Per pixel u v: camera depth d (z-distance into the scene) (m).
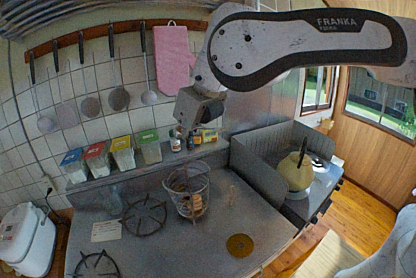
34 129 0.301
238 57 0.125
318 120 1.373
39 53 0.210
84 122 0.419
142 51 0.393
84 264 0.271
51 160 0.379
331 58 0.087
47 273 0.184
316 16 0.074
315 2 0.667
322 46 0.086
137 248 0.383
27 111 0.261
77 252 0.302
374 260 0.128
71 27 0.249
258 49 0.113
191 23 0.440
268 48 0.110
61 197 0.444
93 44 0.326
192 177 0.744
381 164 0.989
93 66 0.361
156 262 0.346
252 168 0.653
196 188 0.670
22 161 0.288
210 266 0.342
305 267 0.330
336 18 0.064
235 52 0.123
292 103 0.961
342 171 0.654
